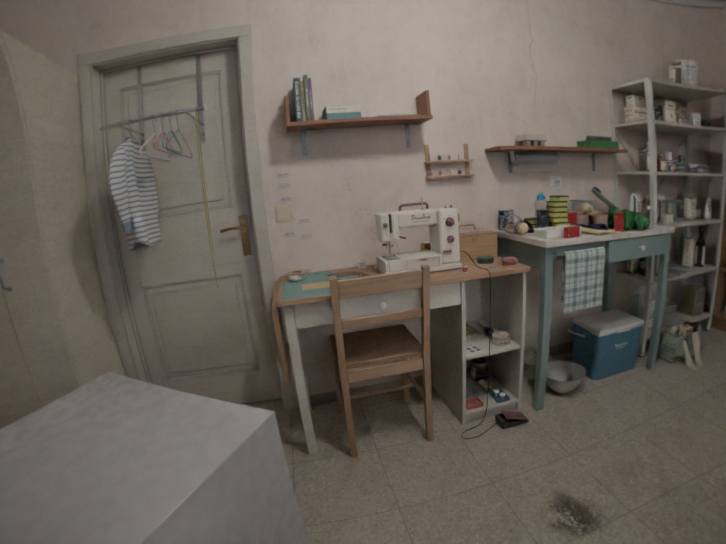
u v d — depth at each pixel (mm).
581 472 1362
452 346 1854
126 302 1885
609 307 2414
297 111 1657
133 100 1698
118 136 1717
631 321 2023
